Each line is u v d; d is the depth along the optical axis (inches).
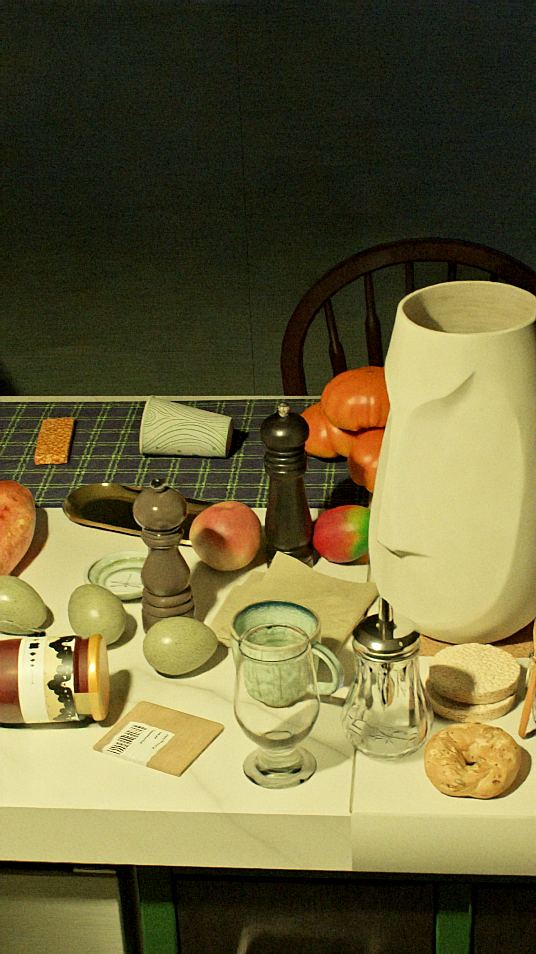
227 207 131.88
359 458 76.31
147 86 127.86
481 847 56.95
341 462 81.27
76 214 133.32
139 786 58.61
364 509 71.14
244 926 61.21
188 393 139.89
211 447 81.09
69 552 74.43
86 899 61.30
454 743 58.53
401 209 130.63
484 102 126.04
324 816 56.93
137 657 66.29
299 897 60.30
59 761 60.14
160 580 66.01
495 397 60.25
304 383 101.73
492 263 97.26
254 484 79.49
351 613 67.89
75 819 58.02
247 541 70.86
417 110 126.81
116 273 135.39
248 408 87.62
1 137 130.86
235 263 134.04
